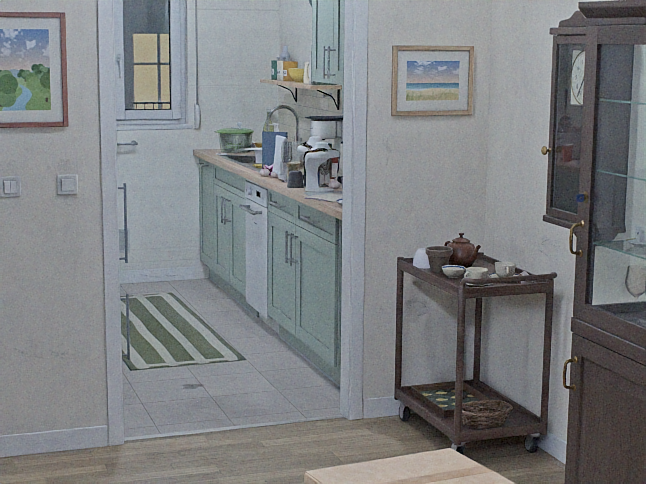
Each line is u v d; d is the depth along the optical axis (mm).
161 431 4959
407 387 5134
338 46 5928
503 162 4998
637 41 3336
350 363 5081
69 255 4598
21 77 4409
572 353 3764
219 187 7416
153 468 4534
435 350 5220
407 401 4981
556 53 4246
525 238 4849
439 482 1782
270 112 7287
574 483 3793
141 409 5248
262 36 7935
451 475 1811
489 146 5114
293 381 5695
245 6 7860
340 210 5198
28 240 4534
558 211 4288
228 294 7589
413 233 5085
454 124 5061
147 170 7828
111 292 4668
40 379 4643
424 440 4877
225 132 7622
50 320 4616
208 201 7754
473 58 5016
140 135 7771
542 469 4557
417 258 4931
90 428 4734
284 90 7900
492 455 4707
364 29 4836
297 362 6028
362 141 4918
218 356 6110
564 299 4575
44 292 4590
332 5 5973
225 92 7916
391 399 5174
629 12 3371
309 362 6029
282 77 7411
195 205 7980
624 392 3492
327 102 7082
